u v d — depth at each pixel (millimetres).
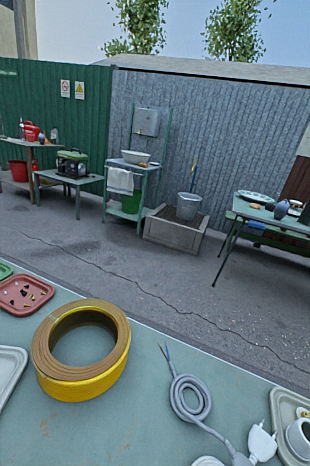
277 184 2286
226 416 315
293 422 320
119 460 254
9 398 291
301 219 1393
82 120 2866
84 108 2802
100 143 2917
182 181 2671
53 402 295
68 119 2940
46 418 278
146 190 2910
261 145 2220
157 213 2328
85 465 245
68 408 292
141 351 388
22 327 390
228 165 2415
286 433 299
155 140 2443
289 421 320
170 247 2269
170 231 2195
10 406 283
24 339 370
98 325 419
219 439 267
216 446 281
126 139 2735
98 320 411
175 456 265
